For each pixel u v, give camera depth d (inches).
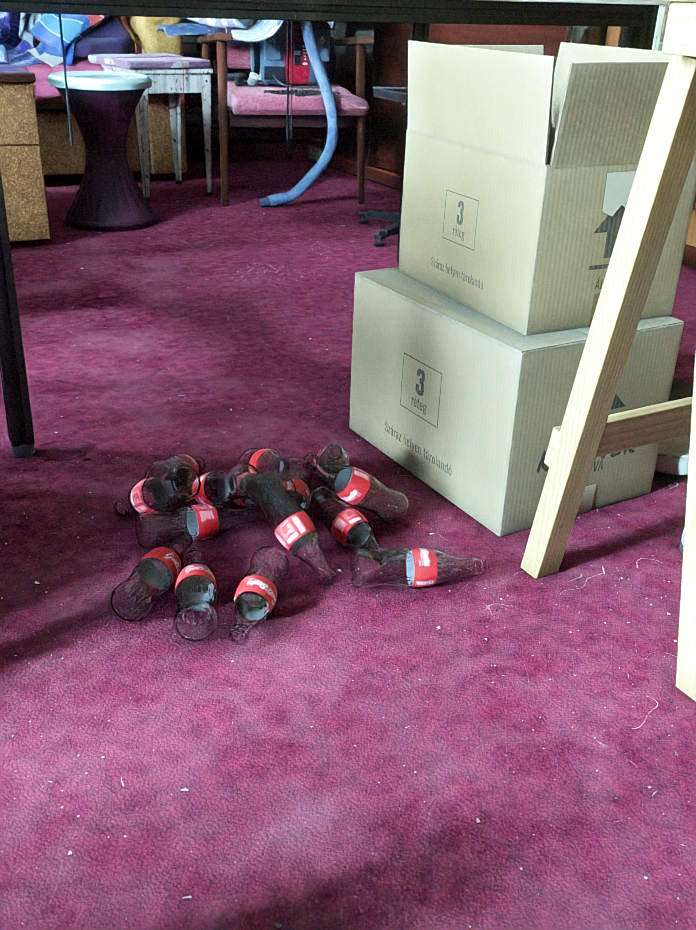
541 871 34.29
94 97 114.41
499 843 35.33
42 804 36.31
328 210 137.01
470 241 55.38
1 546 52.68
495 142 51.88
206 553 52.69
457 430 56.64
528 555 51.59
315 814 36.26
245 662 44.27
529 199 50.05
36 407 70.03
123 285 99.26
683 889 33.85
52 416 68.68
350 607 48.50
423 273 60.93
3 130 104.75
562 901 33.20
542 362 51.33
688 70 36.88
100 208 120.40
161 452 63.96
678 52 35.71
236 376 77.02
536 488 55.12
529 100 48.57
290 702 41.88
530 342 51.61
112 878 33.43
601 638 46.87
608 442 49.67
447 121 55.62
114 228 120.46
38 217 110.19
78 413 69.31
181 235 120.13
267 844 34.93
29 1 52.47
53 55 138.80
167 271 104.74
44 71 136.02
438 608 48.68
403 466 63.03
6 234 56.46
